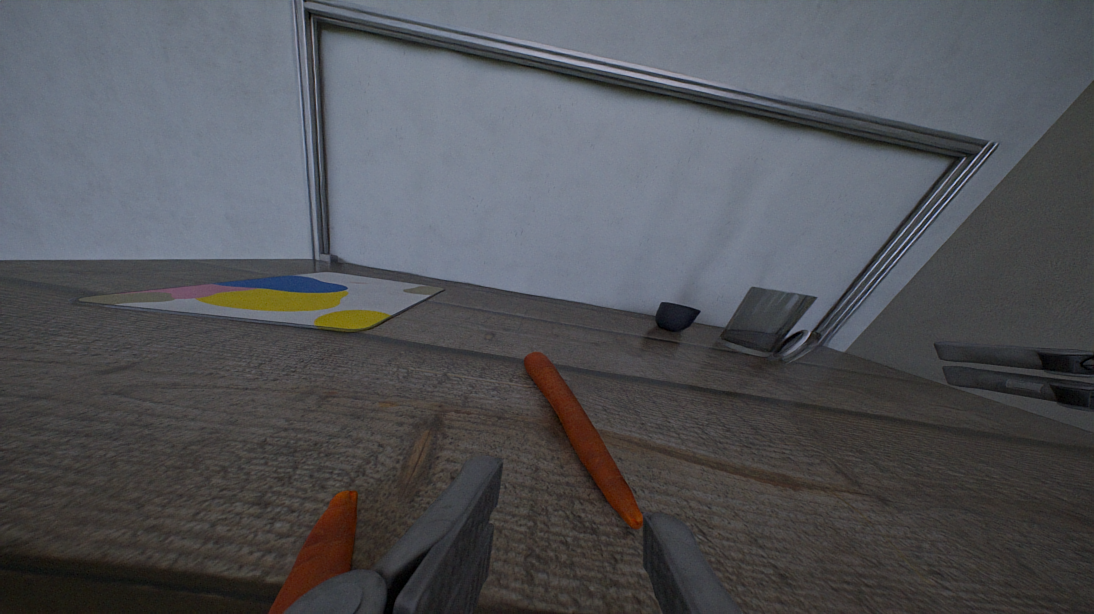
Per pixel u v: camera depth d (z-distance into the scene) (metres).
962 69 0.539
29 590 0.068
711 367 0.356
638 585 0.092
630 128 0.568
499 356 0.268
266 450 0.119
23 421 0.112
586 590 0.088
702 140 0.573
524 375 0.236
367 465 0.120
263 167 0.665
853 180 0.599
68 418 0.117
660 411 0.215
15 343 0.160
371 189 0.627
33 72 0.603
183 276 0.344
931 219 0.589
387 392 0.176
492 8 0.529
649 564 0.066
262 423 0.133
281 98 0.605
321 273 0.504
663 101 0.545
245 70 0.586
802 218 0.638
